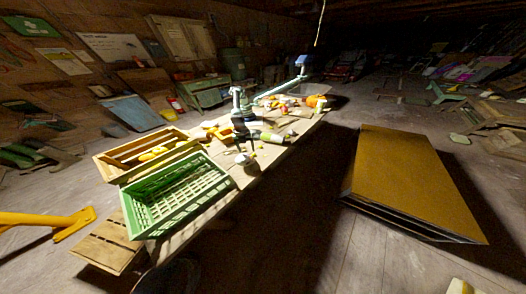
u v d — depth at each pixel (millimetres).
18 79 1387
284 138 825
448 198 784
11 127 1495
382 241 908
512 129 1698
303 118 1120
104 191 1312
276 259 850
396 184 873
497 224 969
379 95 3516
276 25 3596
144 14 1792
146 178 518
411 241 903
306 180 1340
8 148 1460
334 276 779
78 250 754
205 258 865
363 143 1242
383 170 972
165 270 768
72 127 1814
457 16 5106
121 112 1866
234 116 457
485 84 3941
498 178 1286
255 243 923
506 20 6471
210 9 2311
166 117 2464
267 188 1279
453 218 695
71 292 761
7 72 1285
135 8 1711
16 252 925
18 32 1273
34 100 1516
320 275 784
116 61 1787
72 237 990
